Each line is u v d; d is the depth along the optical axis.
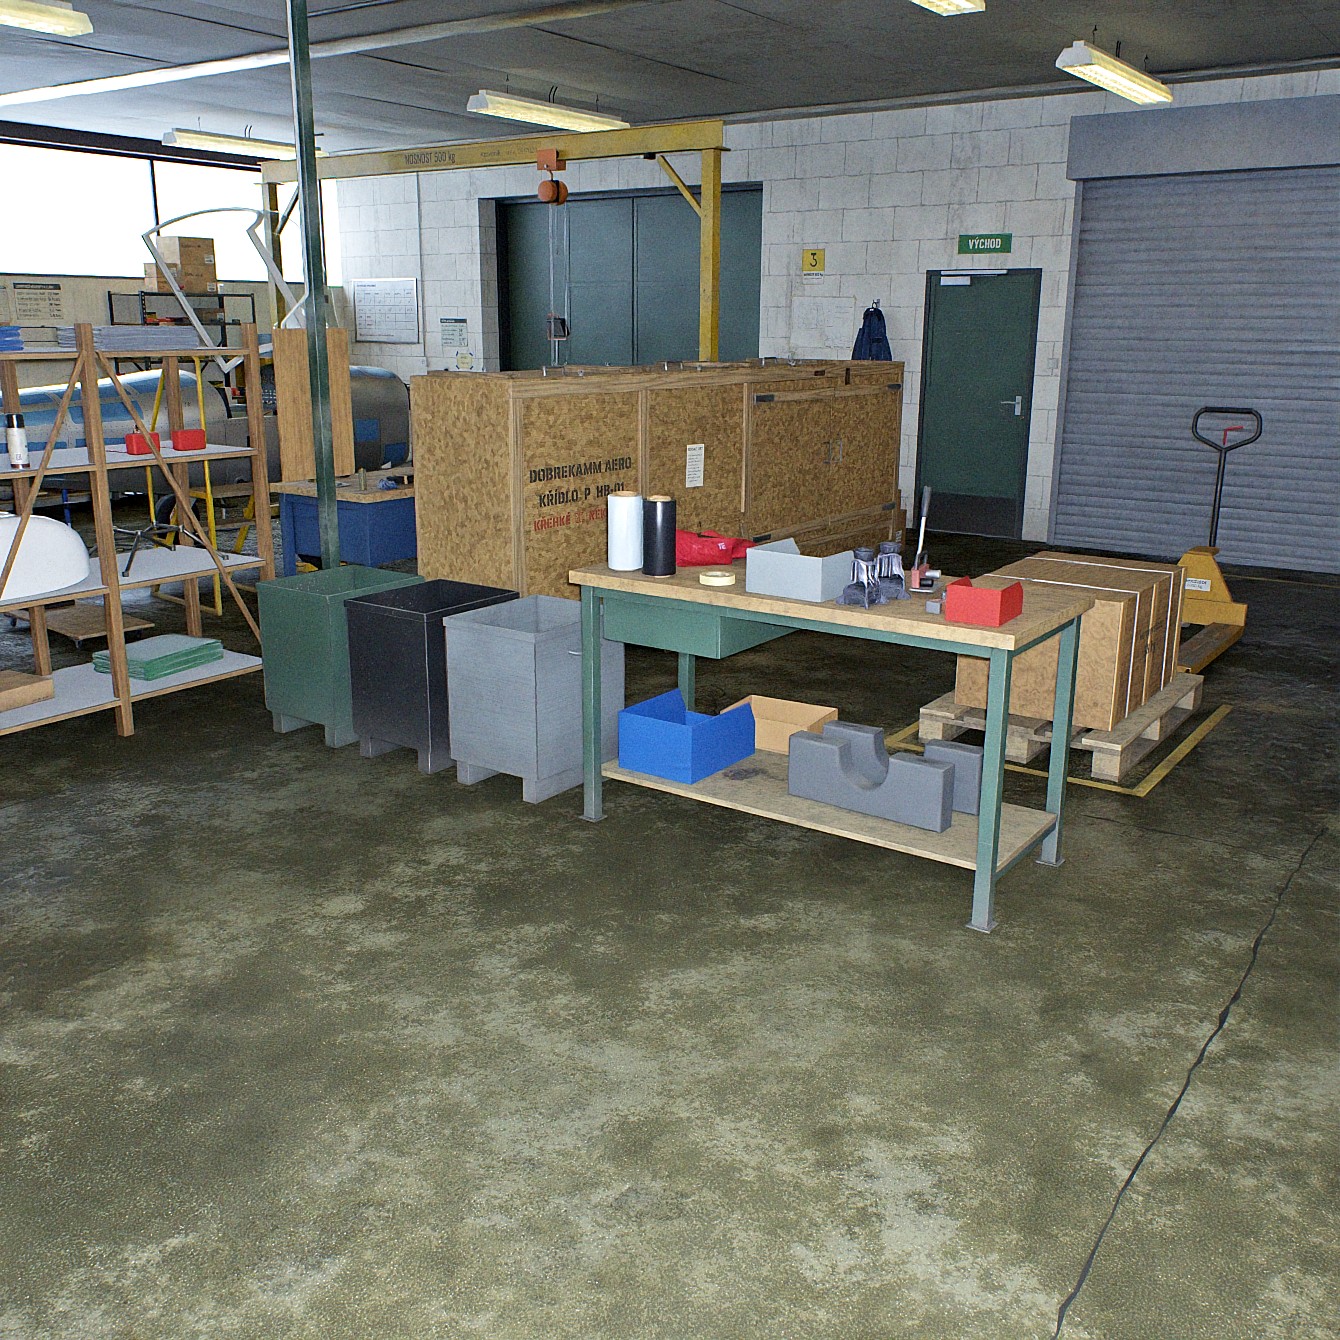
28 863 4.068
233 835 4.295
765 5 6.672
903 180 10.092
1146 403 9.340
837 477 8.178
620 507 4.159
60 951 3.509
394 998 3.276
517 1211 2.500
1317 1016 3.219
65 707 5.131
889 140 10.091
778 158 10.661
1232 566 9.084
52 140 11.249
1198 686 5.692
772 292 10.943
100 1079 2.924
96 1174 2.602
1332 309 8.565
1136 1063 3.010
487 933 3.623
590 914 3.741
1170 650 5.555
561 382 5.878
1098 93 9.153
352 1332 2.202
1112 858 4.152
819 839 4.289
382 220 13.346
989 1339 2.195
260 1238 2.424
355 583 5.625
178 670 5.641
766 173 10.751
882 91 9.122
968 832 3.908
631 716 4.378
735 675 6.248
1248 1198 2.551
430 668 4.762
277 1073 2.950
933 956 3.507
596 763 4.397
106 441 7.690
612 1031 3.130
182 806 4.545
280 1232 2.440
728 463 7.153
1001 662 3.465
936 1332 2.209
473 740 4.685
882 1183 2.587
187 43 7.652
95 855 4.131
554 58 7.991
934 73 8.504
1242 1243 2.427
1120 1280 2.331
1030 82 8.802
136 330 5.242
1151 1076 2.959
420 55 8.019
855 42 7.550
